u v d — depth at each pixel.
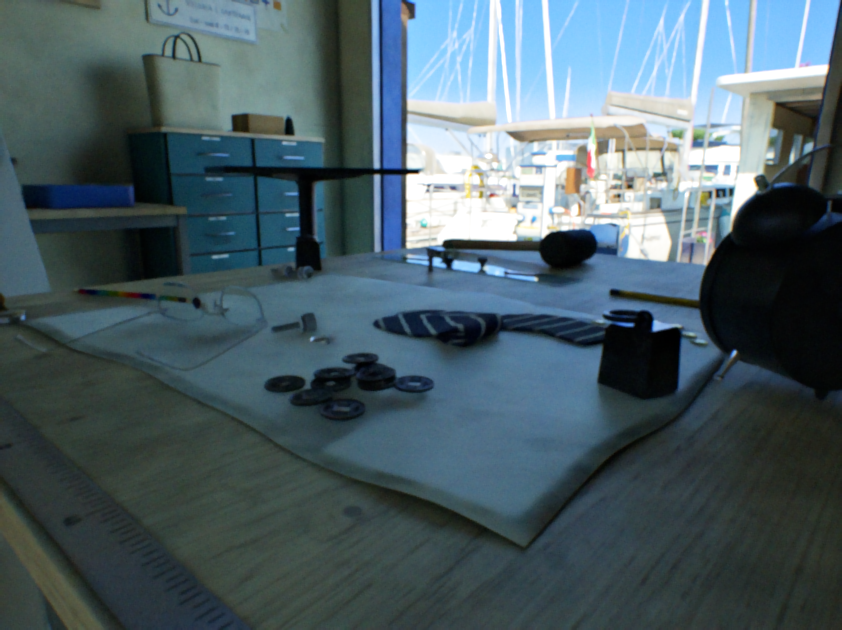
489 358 0.460
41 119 2.557
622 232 5.650
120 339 0.501
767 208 0.352
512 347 0.489
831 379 0.372
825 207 0.346
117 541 0.228
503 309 0.627
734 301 0.379
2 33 2.412
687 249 6.829
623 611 0.196
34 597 0.669
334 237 3.895
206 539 0.232
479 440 0.315
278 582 0.208
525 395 0.382
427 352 0.474
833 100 2.005
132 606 0.195
